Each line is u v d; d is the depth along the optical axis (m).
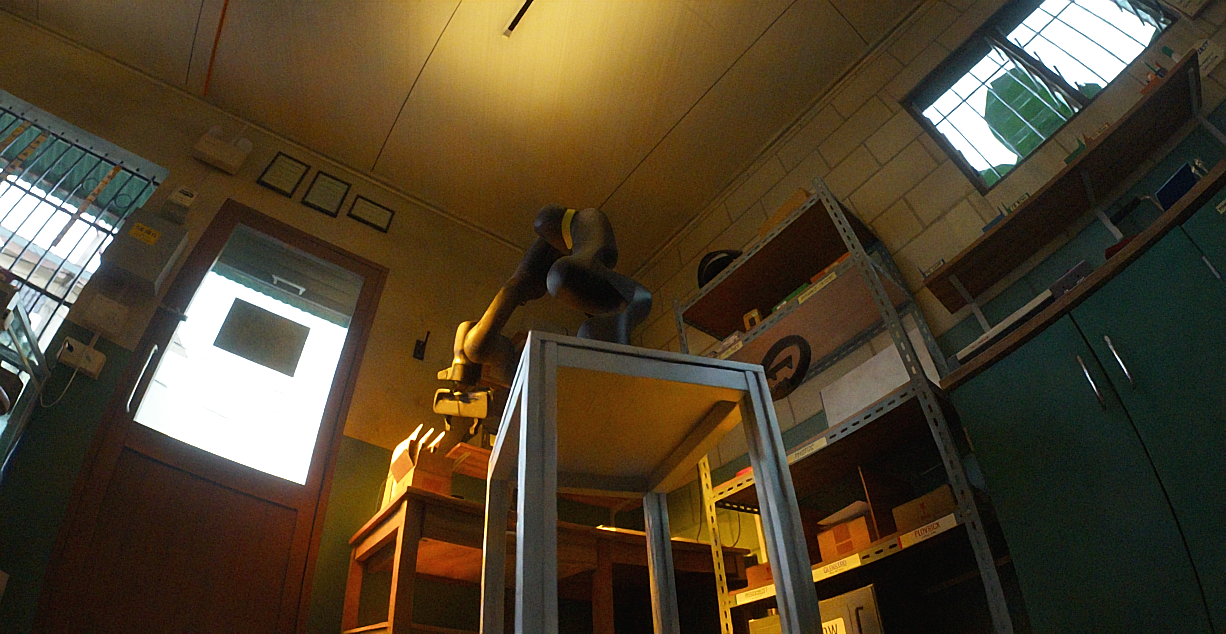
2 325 0.768
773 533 0.656
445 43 2.159
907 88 1.930
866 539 1.147
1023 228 1.186
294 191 2.247
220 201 1.953
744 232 2.562
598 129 2.562
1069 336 0.694
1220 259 0.458
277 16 1.929
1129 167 0.996
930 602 1.167
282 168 2.276
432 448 1.520
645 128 2.567
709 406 0.895
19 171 2.094
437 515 1.200
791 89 2.395
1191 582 0.362
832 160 2.202
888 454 1.463
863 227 1.780
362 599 1.482
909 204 1.769
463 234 2.865
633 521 2.417
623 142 2.625
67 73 1.599
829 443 1.279
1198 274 0.493
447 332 2.407
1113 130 0.915
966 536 1.155
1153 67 0.959
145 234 1.540
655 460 1.052
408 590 1.038
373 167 2.637
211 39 1.937
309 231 2.205
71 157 2.213
